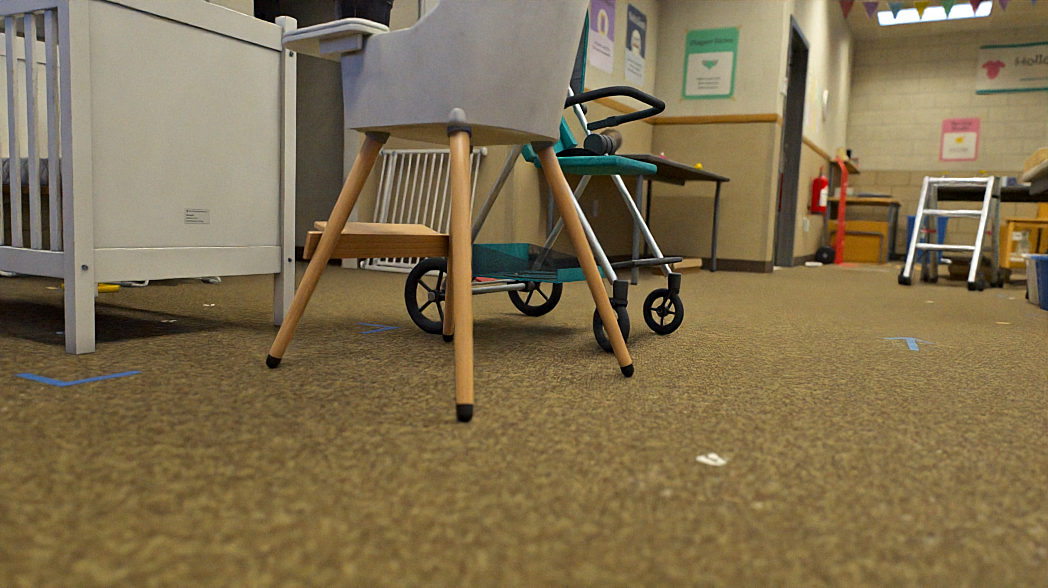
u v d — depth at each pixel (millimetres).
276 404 1307
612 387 1553
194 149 1888
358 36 1462
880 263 8097
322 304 2735
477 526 826
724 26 5827
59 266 1677
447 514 856
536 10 1398
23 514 812
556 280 2086
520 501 904
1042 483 1059
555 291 2591
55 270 1685
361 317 2437
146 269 1793
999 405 1542
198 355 1708
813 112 7337
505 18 1354
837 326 2724
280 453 1046
